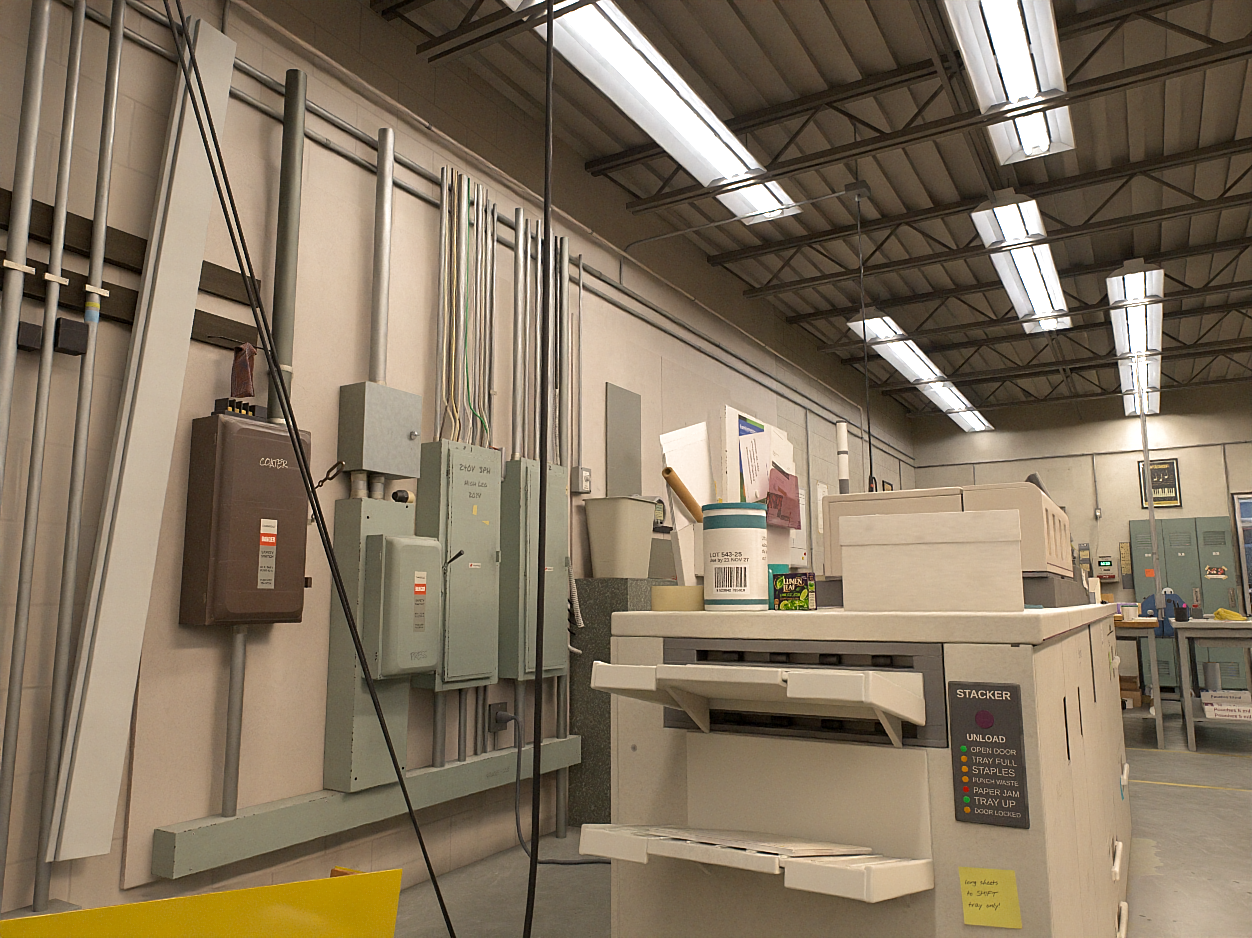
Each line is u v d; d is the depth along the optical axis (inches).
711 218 213.50
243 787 103.54
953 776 51.13
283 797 108.10
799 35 144.37
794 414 283.56
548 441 157.38
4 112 87.66
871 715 53.80
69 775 85.16
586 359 176.29
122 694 89.52
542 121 167.34
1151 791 186.08
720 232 218.19
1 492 82.14
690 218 213.80
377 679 115.86
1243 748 238.78
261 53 115.01
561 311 165.10
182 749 97.49
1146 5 132.95
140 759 93.41
